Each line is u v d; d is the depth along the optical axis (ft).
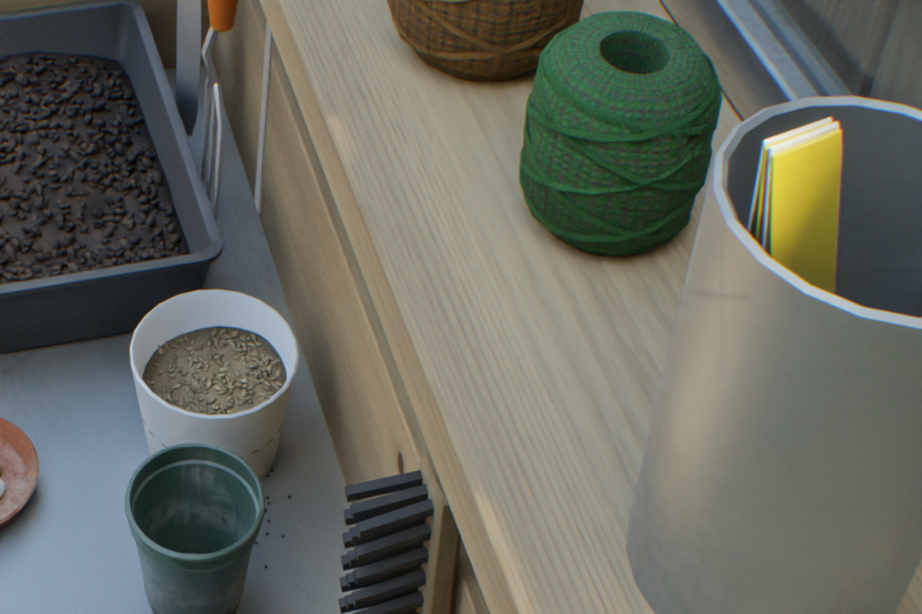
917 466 1.097
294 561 3.462
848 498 1.115
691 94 1.489
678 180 1.520
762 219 1.082
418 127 1.745
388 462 3.209
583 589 1.315
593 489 1.389
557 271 1.584
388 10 1.902
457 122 1.751
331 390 3.640
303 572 3.442
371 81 1.803
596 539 1.351
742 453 1.139
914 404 1.055
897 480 1.104
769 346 1.076
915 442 1.080
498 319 1.536
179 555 3.106
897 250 1.224
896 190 1.200
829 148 1.029
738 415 1.127
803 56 1.808
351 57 1.835
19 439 3.640
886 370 1.038
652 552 1.279
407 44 1.854
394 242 1.613
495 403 1.460
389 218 1.639
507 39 1.732
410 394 1.550
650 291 1.564
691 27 1.968
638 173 1.504
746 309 1.080
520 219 1.638
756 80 1.827
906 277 1.228
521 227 1.630
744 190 1.196
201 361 3.624
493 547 1.351
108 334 3.920
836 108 1.174
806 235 1.071
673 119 1.482
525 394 1.468
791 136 1.036
